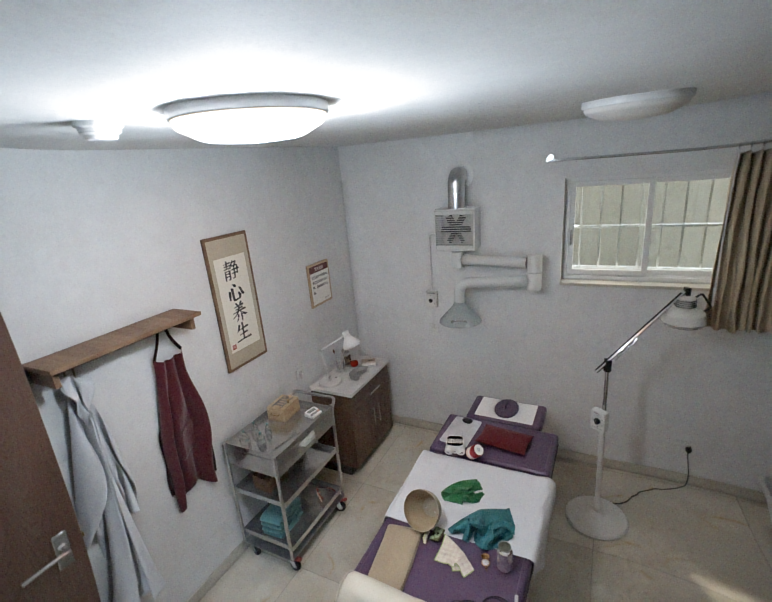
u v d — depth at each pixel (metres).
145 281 2.182
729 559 2.655
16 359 1.584
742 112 2.459
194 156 2.385
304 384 3.389
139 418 2.203
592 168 2.837
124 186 2.059
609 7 0.514
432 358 3.800
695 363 2.921
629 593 2.465
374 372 3.587
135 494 2.185
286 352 3.169
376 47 0.591
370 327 3.992
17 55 0.542
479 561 1.931
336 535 2.991
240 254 2.699
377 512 3.155
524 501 2.235
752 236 2.477
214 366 2.599
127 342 1.912
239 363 2.753
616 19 0.566
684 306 2.419
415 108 1.352
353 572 1.778
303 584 2.660
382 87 0.915
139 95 0.783
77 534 1.816
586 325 3.150
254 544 2.835
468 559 1.945
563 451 3.521
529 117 2.228
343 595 1.703
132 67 0.590
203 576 2.638
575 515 2.949
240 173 2.680
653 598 2.441
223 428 2.696
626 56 0.821
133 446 2.185
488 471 2.461
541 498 2.234
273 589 2.644
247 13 0.423
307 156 3.239
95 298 1.976
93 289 1.966
